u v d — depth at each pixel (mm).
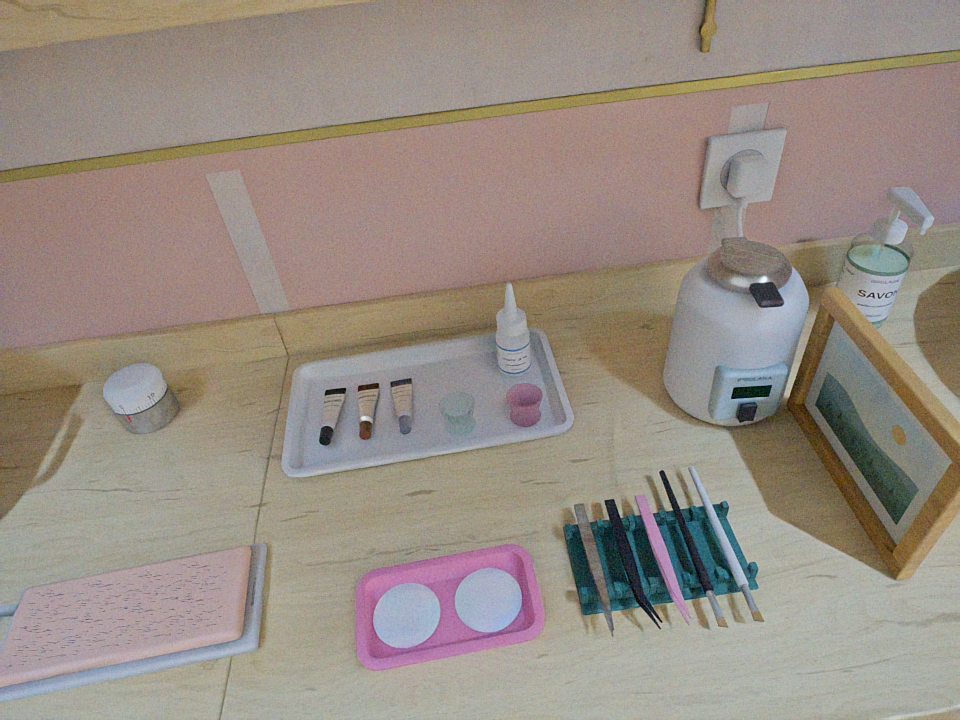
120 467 665
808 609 490
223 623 500
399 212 683
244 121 602
